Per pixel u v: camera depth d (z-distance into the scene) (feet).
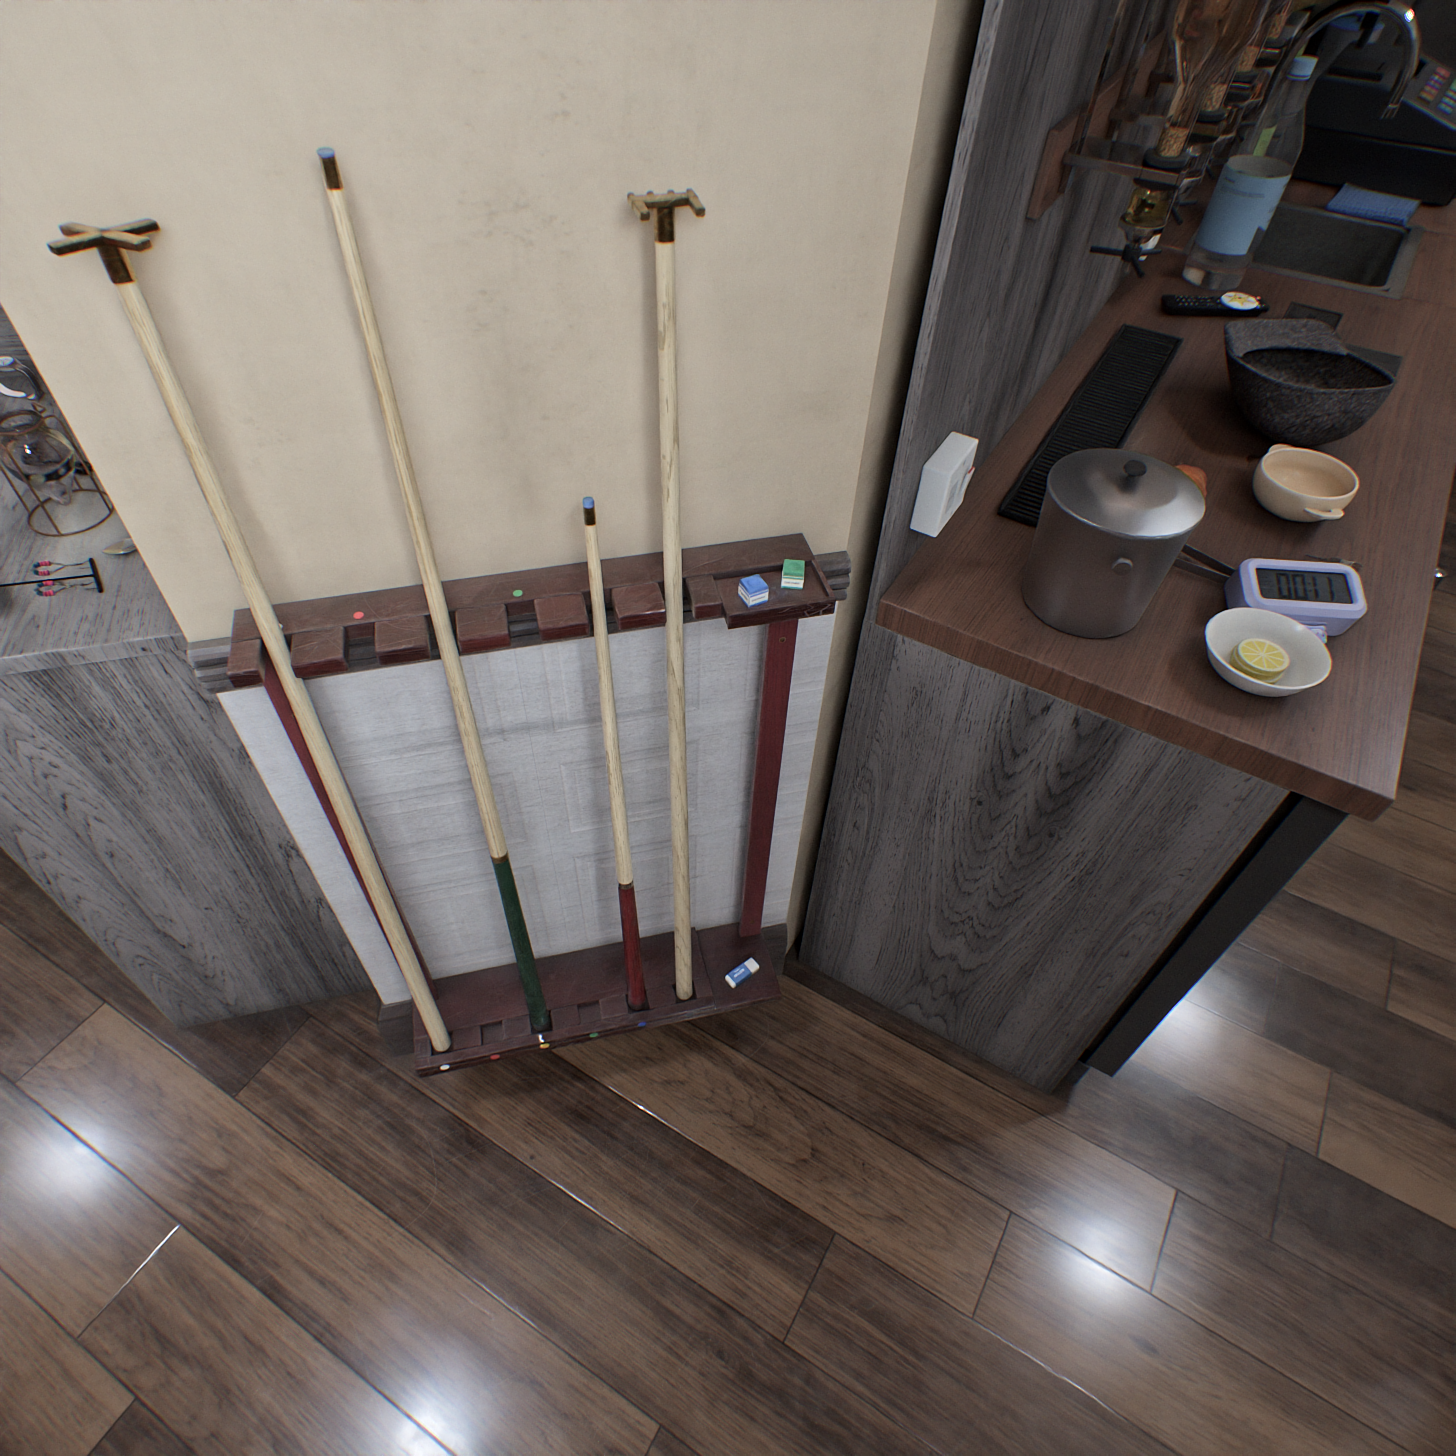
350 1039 5.590
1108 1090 5.500
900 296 2.899
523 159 2.311
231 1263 4.815
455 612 3.093
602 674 3.372
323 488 2.830
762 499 3.251
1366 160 6.482
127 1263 4.809
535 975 4.586
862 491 3.388
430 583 2.931
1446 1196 5.180
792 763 4.423
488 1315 4.691
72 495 4.080
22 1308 4.681
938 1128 5.336
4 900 6.145
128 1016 5.651
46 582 3.600
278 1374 4.519
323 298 2.436
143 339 2.267
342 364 2.572
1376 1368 4.660
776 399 2.973
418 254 2.413
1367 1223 5.077
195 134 2.125
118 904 4.638
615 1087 5.445
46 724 3.725
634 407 2.877
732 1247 4.915
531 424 2.838
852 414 3.081
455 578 3.190
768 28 2.233
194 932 4.950
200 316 2.400
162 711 3.814
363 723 3.584
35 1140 5.186
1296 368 4.690
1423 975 6.035
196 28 1.997
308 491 2.825
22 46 1.961
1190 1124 5.385
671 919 5.231
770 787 4.298
